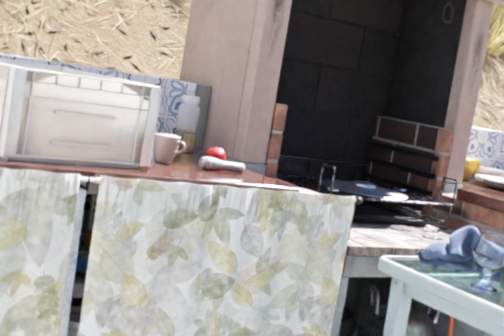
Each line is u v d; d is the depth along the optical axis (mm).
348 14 3334
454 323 2959
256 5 2670
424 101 3314
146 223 1981
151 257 2001
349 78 3393
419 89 3346
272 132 2709
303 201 2206
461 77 3141
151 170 2093
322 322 2327
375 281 3364
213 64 2891
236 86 2734
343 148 3446
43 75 1866
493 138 3668
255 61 2640
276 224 2178
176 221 2029
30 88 1848
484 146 3645
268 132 2701
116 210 1926
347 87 3396
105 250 1933
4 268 1811
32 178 1815
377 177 3446
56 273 1880
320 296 2305
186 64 3081
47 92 1880
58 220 1855
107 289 1953
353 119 3443
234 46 2770
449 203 2975
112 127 2004
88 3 3309
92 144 1972
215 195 2071
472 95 3169
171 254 2039
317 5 3248
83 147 1965
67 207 1865
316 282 2294
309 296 2295
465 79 3134
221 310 2140
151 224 1984
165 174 2062
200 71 2974
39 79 1862
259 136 2686
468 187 3287
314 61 3286
